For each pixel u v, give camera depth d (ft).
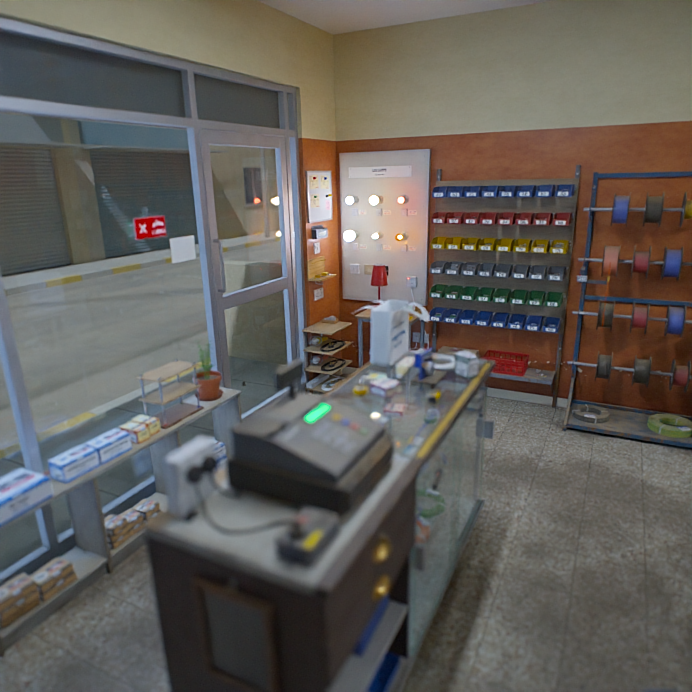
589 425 12.821
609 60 11.771
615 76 11.802
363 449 5.210
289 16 12.512
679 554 8.758
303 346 14.819
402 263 15.077
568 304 13.547
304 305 14.860
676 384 12.098
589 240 12.819
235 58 11.039
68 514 10.212
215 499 5.189
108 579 8.513
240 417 11.242
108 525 8.703
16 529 9.805
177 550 4.707
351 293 16.064
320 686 4.355
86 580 8.296
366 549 4.578
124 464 11.974
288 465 4.964
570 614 7.624
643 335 12.978
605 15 11.582
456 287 14.514
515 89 12.745
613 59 11.734
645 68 11.527
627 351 13.236
